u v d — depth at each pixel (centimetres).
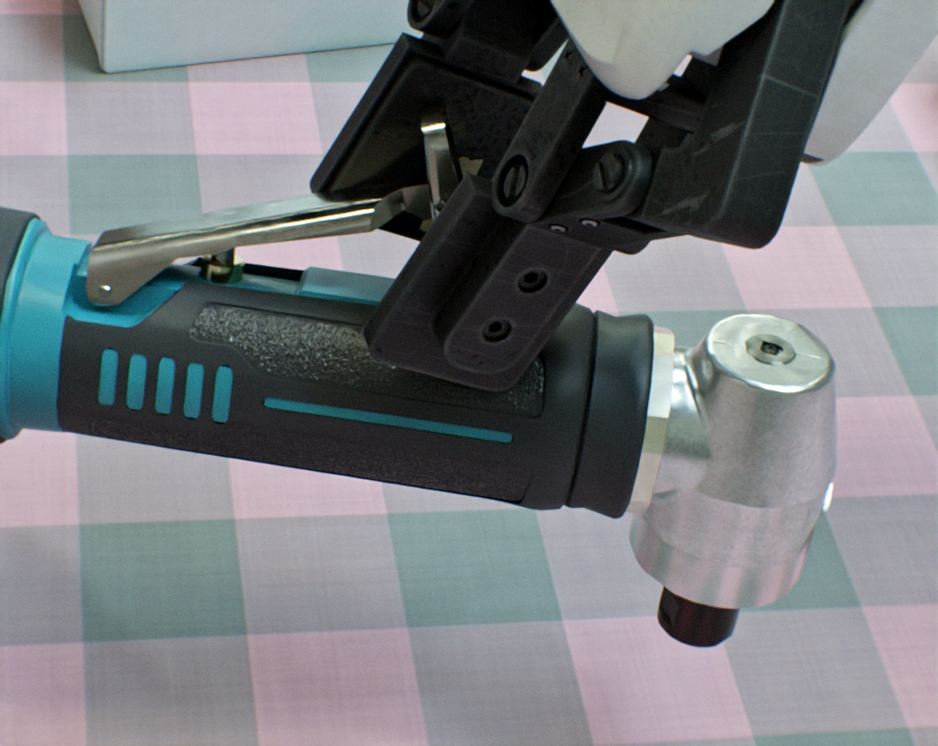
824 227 64.0
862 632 51.9
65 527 51.6
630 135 66.5
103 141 63.3
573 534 53.3
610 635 50.9
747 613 51.9
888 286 62.2
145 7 64.5
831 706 50.0
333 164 40.7
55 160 62.4
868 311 61.2
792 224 64.0
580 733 48.6
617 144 34.3
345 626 50.2
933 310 61.6
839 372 59.1
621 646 50.7
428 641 50.1
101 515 52.0
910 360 59.8
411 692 48.9
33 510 51.9
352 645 49.8
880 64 33.2
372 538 52.4
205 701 48.1
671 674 50.2
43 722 47.2
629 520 53.9
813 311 61.0
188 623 49.8
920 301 61.8
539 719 48.8
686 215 32.7
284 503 53.0
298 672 49.0
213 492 53.0
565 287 37.2
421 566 51.9
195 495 52.9
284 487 53.4
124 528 51.8
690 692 49.8
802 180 65.7
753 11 31.9
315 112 65.6
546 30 40.1
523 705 49.0
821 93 32.5
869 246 63.6
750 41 32.4
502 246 36.5
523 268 36.7
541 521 53.5
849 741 49.3
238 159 63.4
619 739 48.6
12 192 61.1
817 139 34.0
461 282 37.3
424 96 39.9
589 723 48.8
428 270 37.0
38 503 52.1
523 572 52.1
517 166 36.0
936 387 59.0
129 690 48.1
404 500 53.5
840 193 65.4
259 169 63.1
